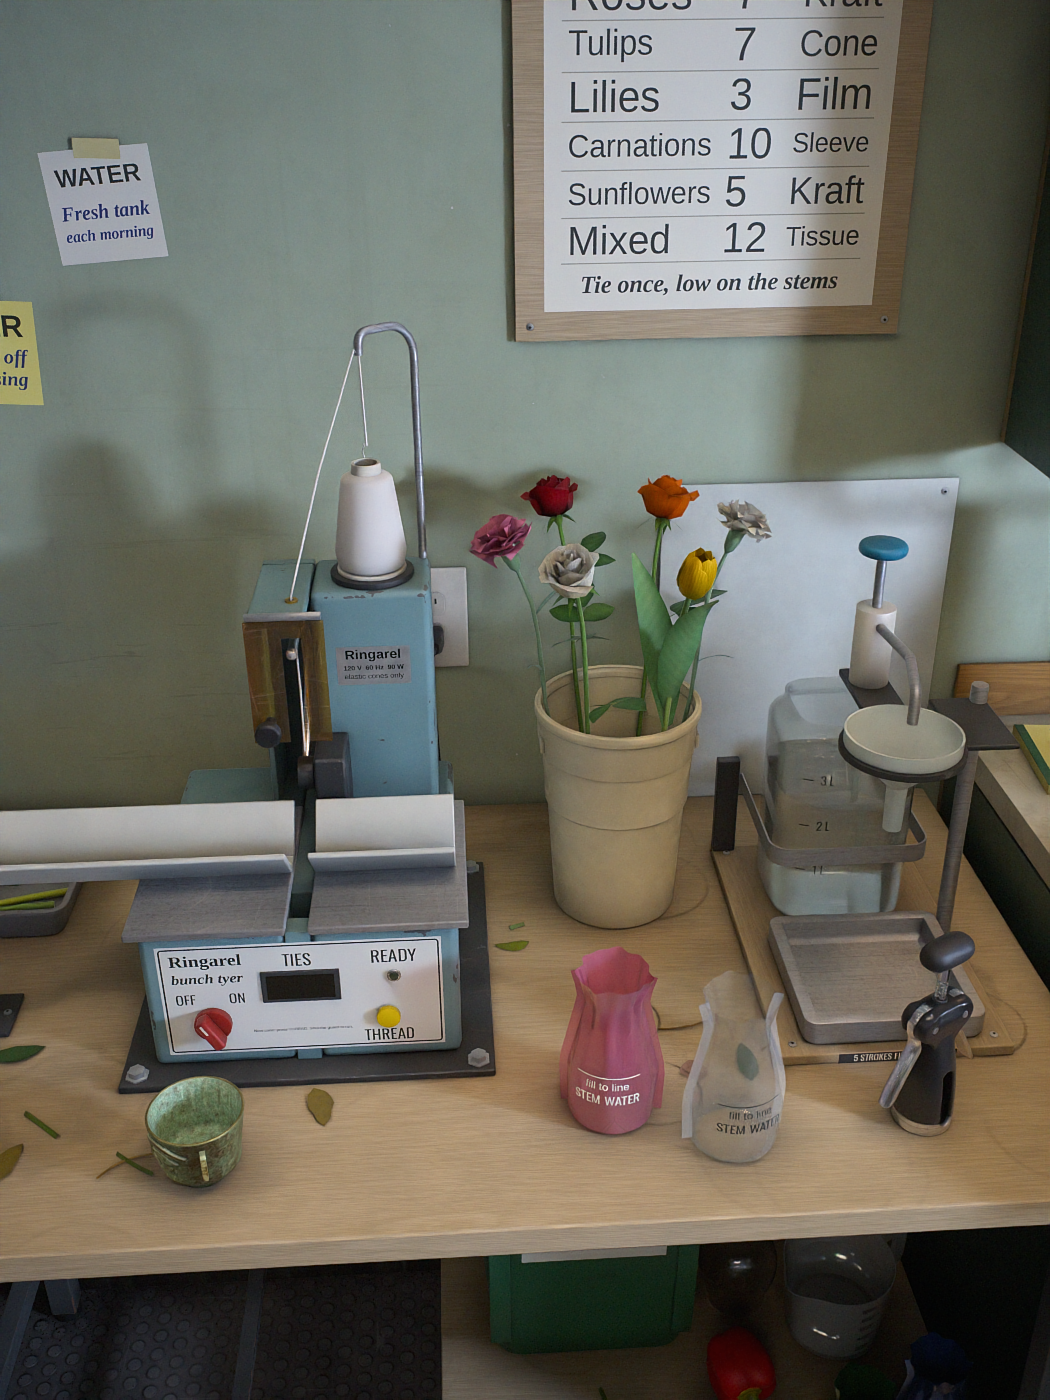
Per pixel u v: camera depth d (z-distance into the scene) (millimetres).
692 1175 1146
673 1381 1623
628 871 1409
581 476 1497
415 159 1340
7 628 1536
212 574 1522
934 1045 1144
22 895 1508
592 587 1204
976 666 1622
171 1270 1095
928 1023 1127
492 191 1358
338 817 1290
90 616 1536
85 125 1309
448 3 1281
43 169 1322
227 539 1505
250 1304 1808
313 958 1211
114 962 1407
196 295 1386
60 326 1392
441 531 1515
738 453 1495
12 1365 1695
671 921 1460
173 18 1273
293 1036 1249
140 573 1516
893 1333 1678
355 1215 1111
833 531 1537
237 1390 1696
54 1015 1334
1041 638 1621
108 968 1398
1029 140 1367
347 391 1439
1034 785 1510
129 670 1569
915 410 1486
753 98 1326
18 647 1548
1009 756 1568
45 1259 1082
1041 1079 1243
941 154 1368
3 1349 1690
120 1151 1175
